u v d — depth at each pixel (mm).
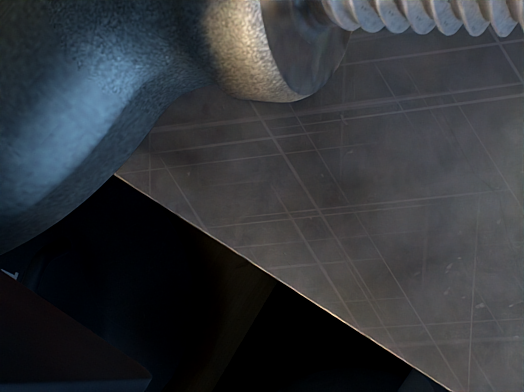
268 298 665
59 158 95
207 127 303
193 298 678
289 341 665
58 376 80
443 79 282
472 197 286
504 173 282
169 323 683
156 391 696
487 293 289
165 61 93
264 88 91
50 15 92
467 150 284
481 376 294
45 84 92
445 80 282
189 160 306
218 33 85
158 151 309
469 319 292
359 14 89
